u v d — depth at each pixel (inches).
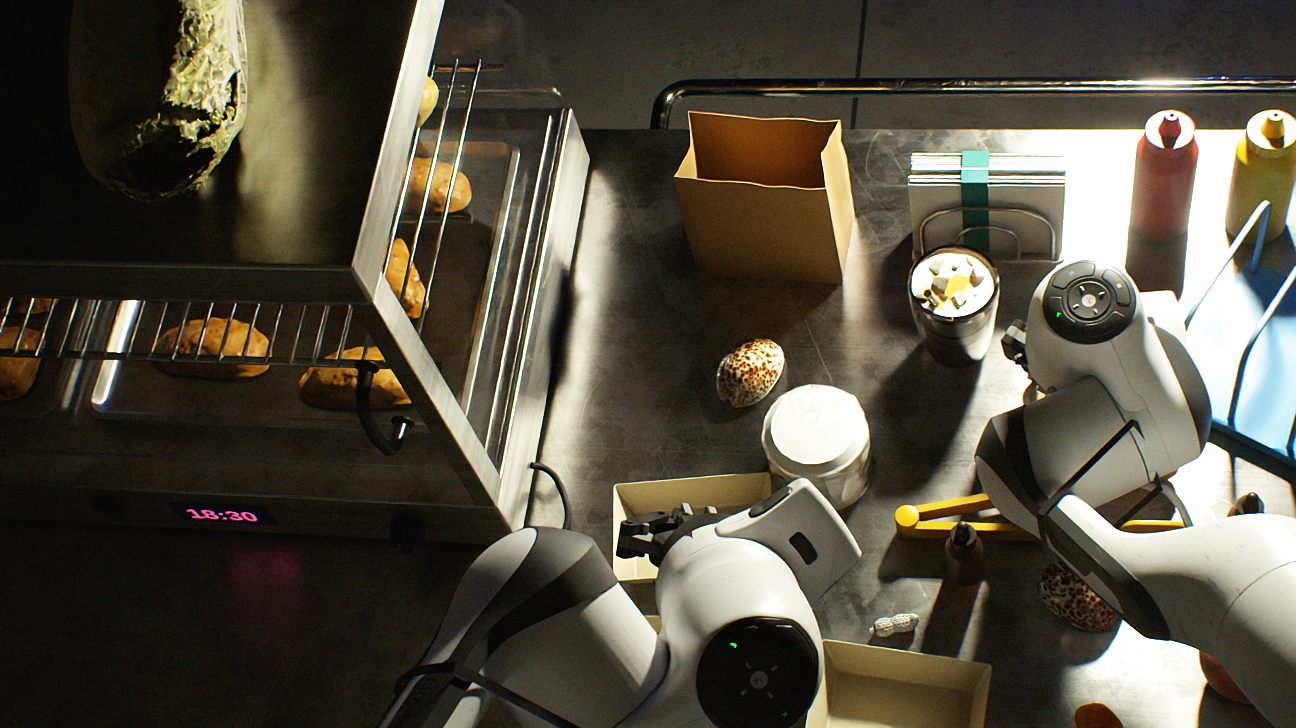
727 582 40.55
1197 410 53.88
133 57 50.13
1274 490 64.32
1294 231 69.25
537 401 69.73
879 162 74.30
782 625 39.19
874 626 63.94
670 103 80.50
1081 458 53.87
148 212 53.34
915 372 69.25
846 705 63.29
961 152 73.80
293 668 67.90
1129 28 119.82
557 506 69.22
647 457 69.55
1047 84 77.08
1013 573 64.58
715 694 38.74
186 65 49.60
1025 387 68.09
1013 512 54.63
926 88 78.24
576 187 74.37
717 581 40.81
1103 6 121.09
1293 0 118.53
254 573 70.20
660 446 69.69
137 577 71.06
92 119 49.85
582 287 73.94
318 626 68.57
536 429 69.72
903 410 68.55
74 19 52.32
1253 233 68.49
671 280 73.32
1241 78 75.42
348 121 53.65
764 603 39.38
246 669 68.24
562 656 39.72
